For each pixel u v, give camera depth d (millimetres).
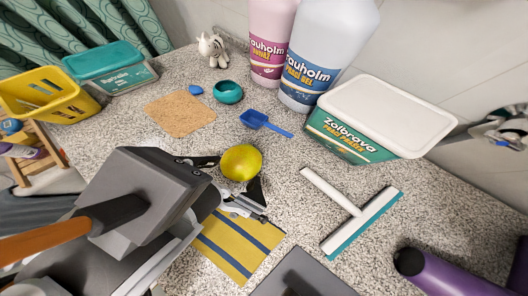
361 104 232
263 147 337
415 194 295
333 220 274
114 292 71
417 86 264
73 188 767
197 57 468
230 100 356
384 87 248
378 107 230
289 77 300
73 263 74
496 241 262
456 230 269
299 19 208
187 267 244
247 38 445
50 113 307
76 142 339
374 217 270
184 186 60
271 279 236
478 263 248
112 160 65
